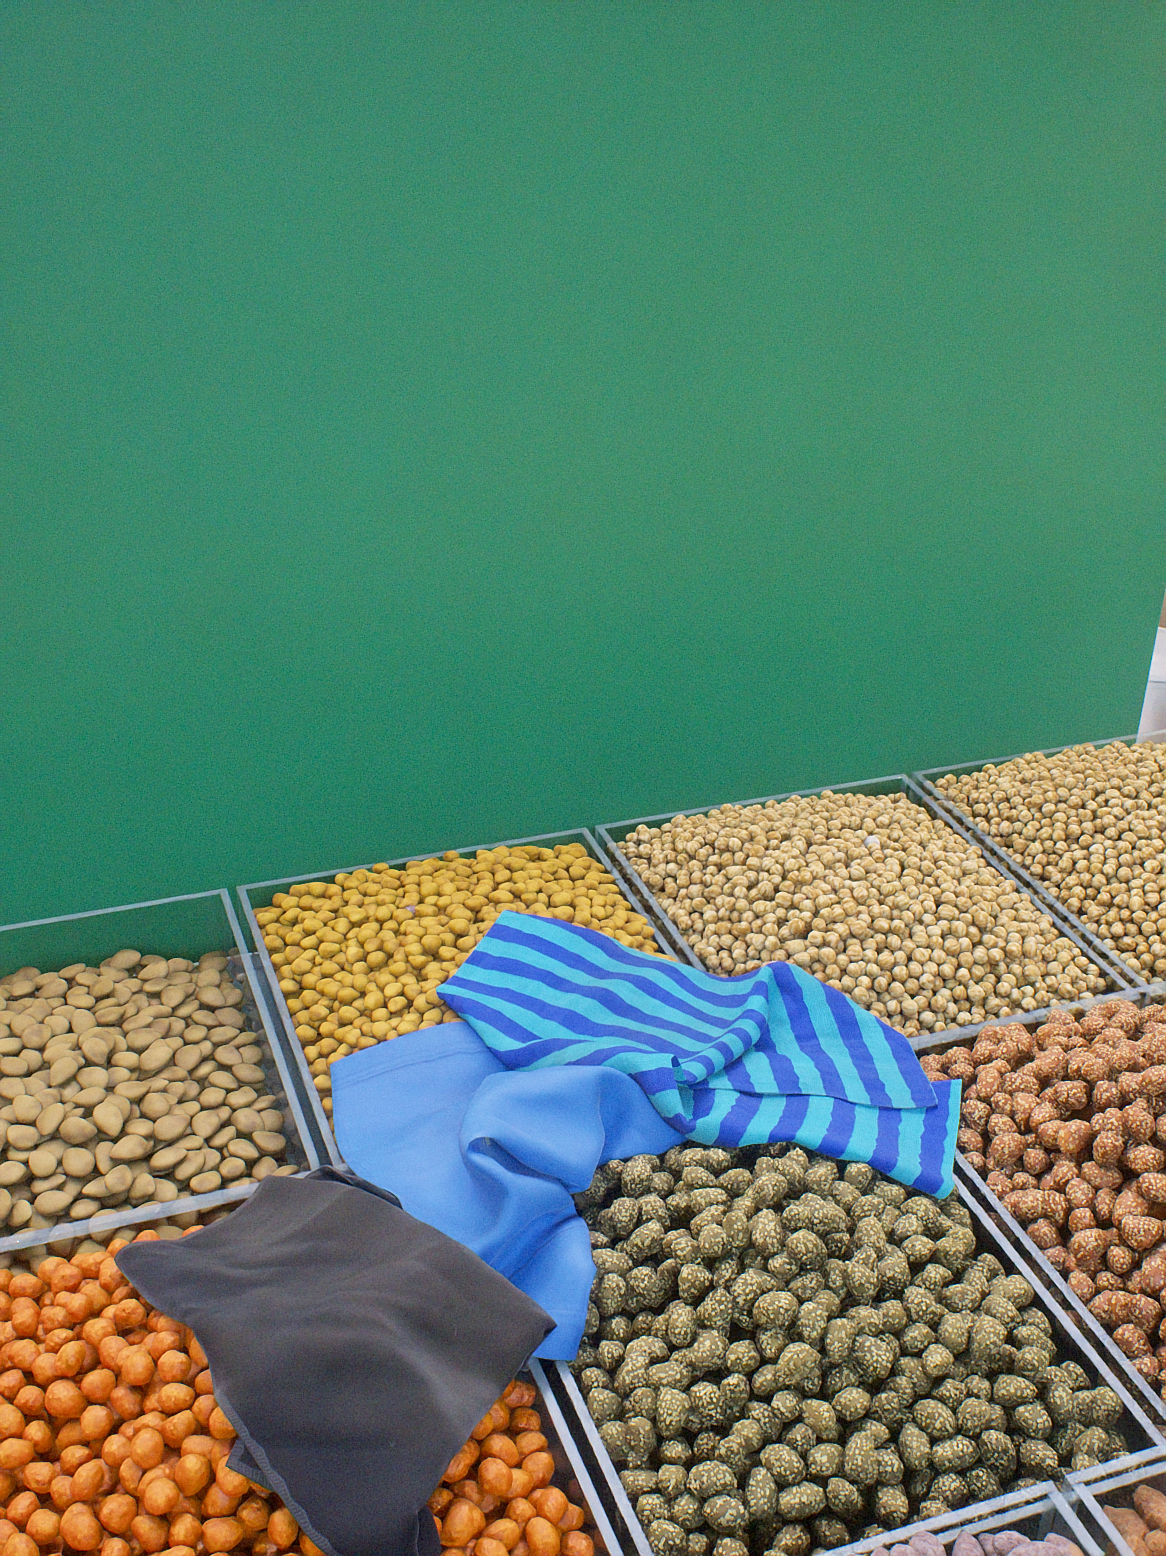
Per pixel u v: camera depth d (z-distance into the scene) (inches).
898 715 58.21
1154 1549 26.12
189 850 51.30
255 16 41.41
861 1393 28.34
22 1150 35.78
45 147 41.16
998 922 41.69
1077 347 53.88
